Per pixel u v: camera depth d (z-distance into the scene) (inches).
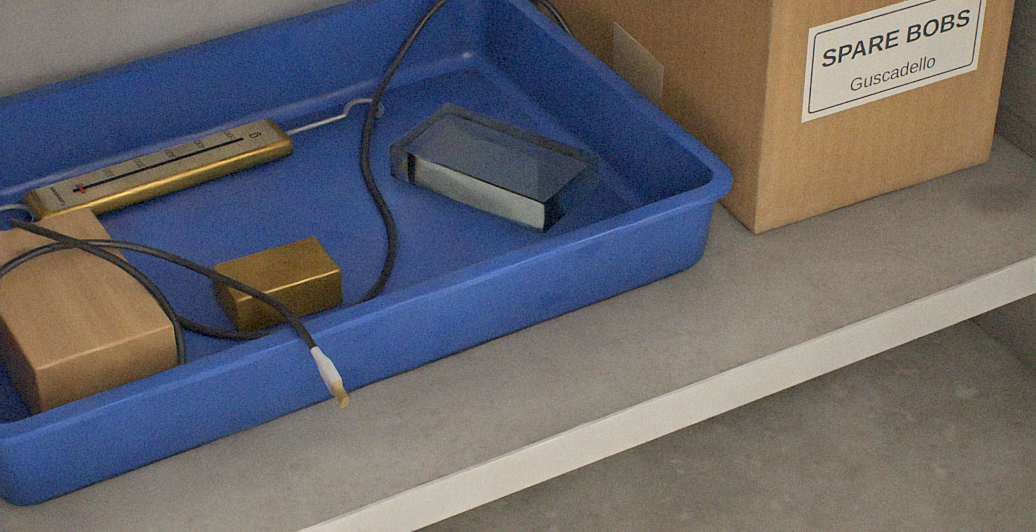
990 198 40.40
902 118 39.49
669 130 38.64
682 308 37.57
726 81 38.56
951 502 40.46
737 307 37.60
